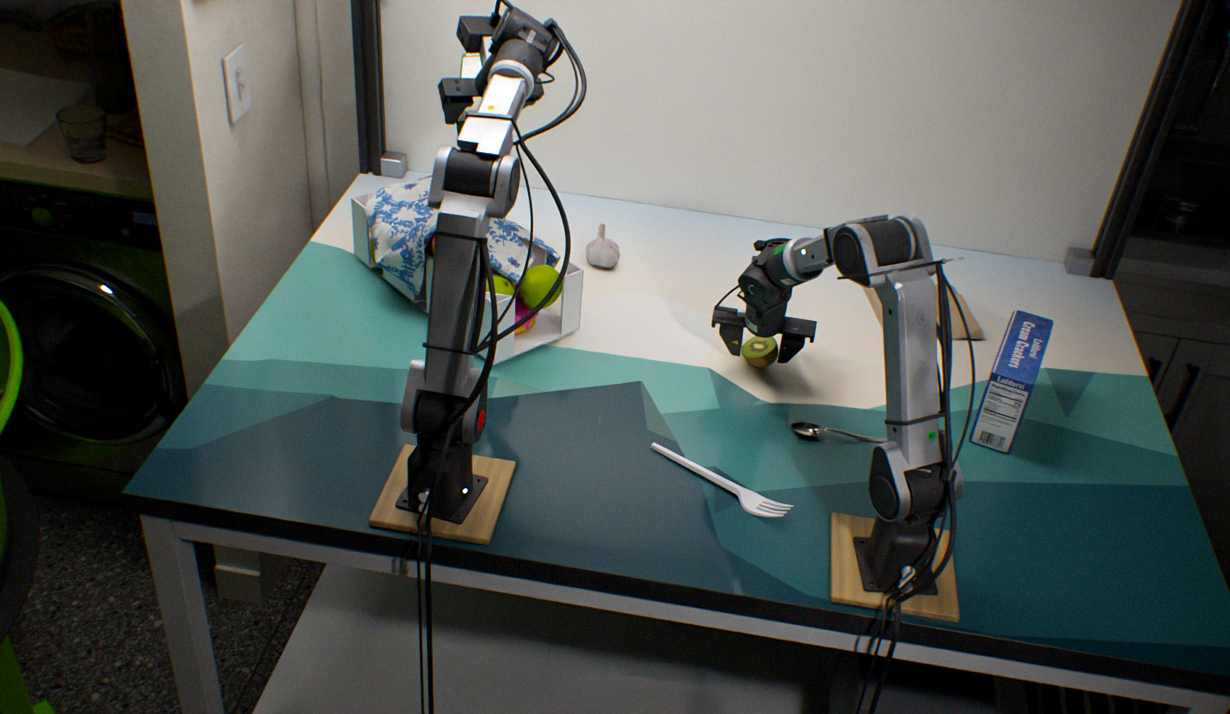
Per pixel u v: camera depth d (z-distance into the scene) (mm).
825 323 1903
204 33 1859
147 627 2451
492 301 1299
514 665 2153
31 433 2625
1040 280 2072
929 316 1319
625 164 2146
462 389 1394
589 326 1841
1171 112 1906
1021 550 1504
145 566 2587
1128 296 2278
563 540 1453
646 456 1596
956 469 1371
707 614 1444
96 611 2474
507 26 1495
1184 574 1492
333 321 1797
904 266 1326
